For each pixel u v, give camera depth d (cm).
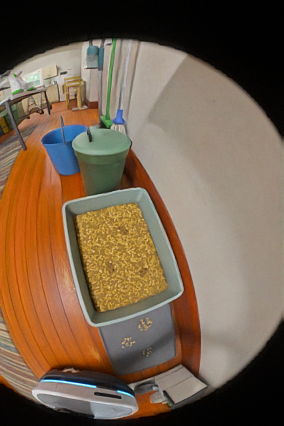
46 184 65.4
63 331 37.6
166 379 19.1
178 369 24.1
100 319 33.6
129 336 38.8
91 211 54.6
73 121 110.0
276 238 5.6
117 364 31.2
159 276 46.3
